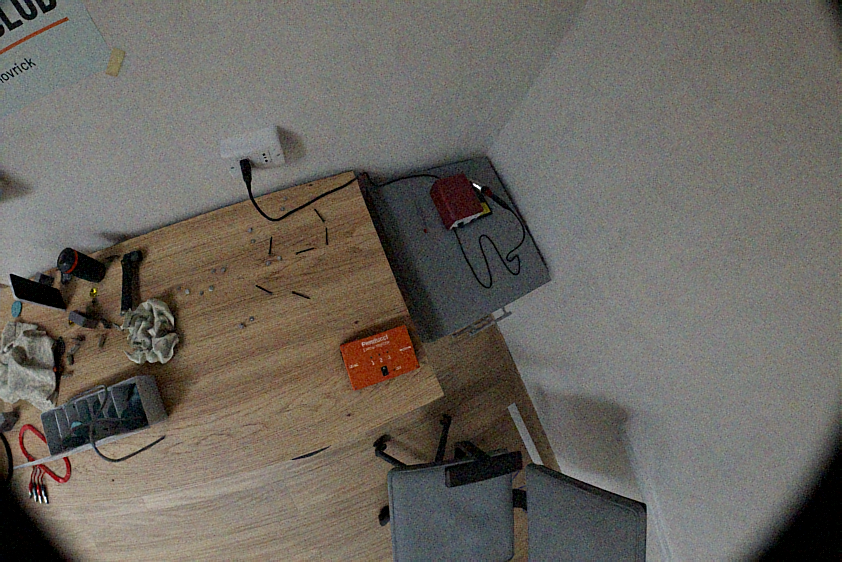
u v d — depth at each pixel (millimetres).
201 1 275
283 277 635
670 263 538
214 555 719
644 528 339
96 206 454
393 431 1160
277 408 519
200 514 795
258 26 350
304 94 511
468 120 834
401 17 439
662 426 592
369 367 559
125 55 271
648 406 639
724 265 417
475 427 1229
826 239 227
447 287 811
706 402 466
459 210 829
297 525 885
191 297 565
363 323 633
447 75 622
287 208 704
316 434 514
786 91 243
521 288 856
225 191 654
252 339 565
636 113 526
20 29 146
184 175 536
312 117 576
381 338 589
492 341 1424
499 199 820
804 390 252
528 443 1223
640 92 500
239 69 398
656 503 597
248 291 604
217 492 865
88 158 358
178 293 560
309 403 538
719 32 309
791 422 266
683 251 502
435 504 707
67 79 237
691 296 498
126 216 534
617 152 603
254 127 525
